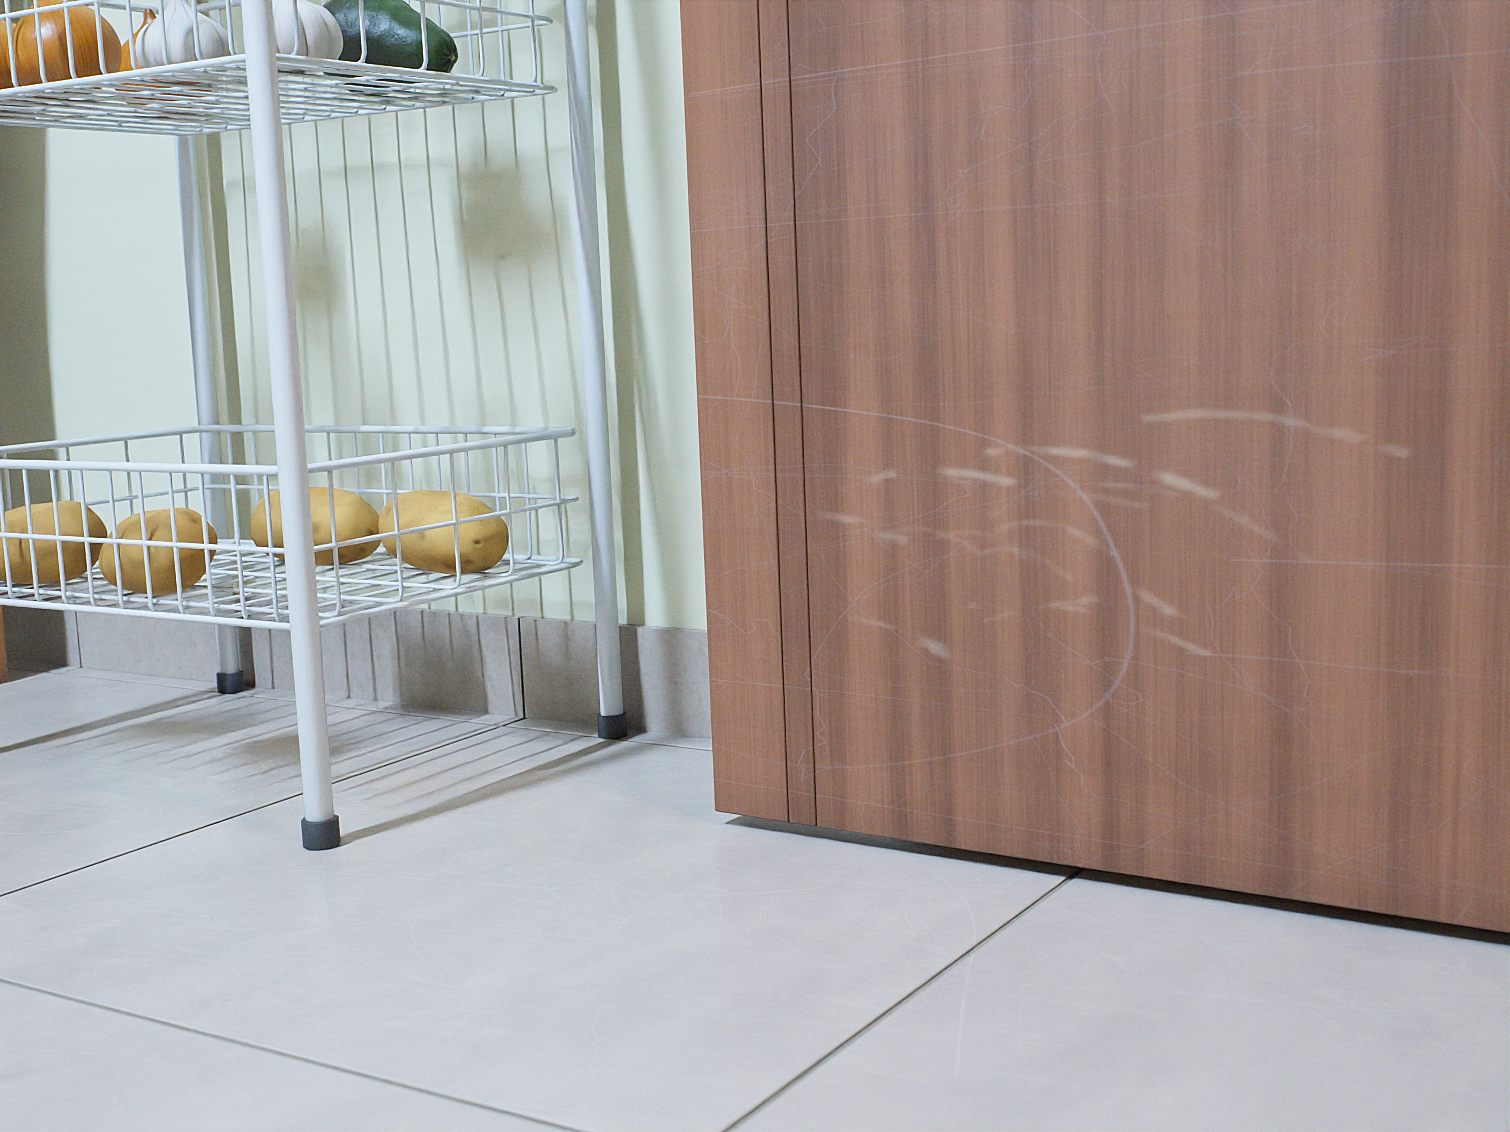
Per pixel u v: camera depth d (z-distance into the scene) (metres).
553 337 1.280
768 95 0.953
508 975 0.826
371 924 0.901
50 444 1.302
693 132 0.983
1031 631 0.914
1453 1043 0.714
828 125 0.936
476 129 1.288
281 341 0.987
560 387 1.283
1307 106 0.801
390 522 1.188
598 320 1.218
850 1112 0.675
